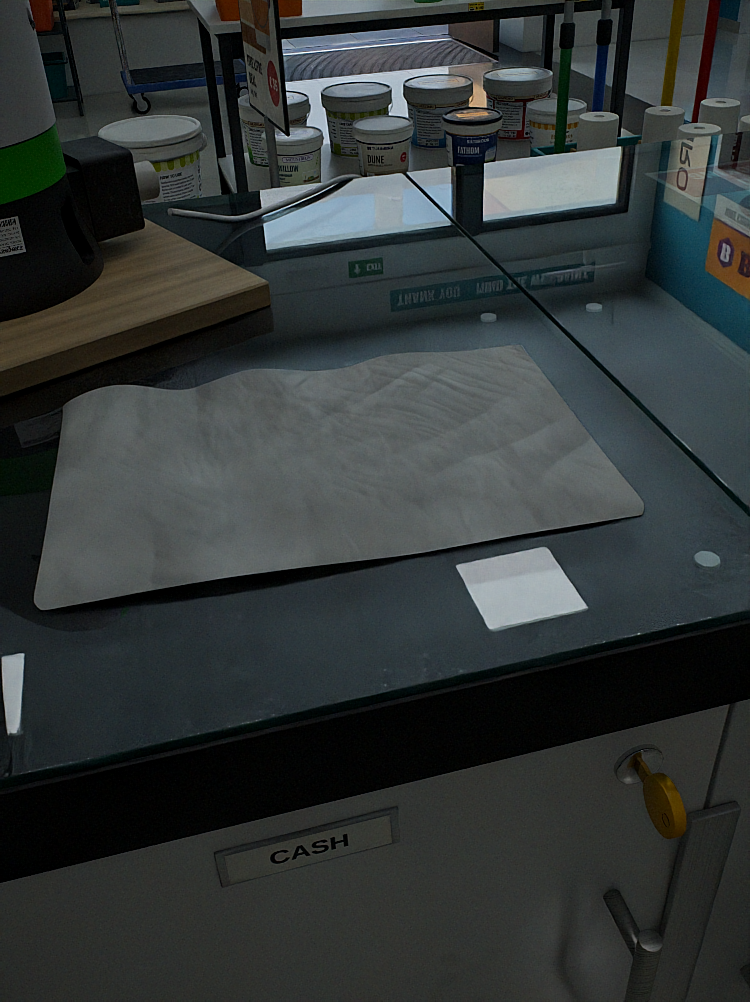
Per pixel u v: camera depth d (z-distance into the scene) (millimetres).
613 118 2369
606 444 486
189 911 413
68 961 410
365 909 447
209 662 369
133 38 5846
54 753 335
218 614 392
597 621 379
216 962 440
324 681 358
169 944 422
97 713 350
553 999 548
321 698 351
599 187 826
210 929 424
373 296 653
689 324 596
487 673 358
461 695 346
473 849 442
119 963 421
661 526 428
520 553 416
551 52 4198
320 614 389
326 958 462
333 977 473
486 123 3631
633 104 5187
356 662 366
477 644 371
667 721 425
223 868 399
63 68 5401
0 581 416
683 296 631
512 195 818
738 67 5829
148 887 396
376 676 359
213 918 420
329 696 352
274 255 725
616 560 409
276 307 645
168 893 402
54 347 543
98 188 626
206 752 328
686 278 655
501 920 484
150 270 635
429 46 6806
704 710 428
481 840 440
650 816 426
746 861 516
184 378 565
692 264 675
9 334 560
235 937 432
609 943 528
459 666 362
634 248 705
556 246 715
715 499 443
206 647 376
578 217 766
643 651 359
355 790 361
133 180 639
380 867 431
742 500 441
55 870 375
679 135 2263
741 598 386
